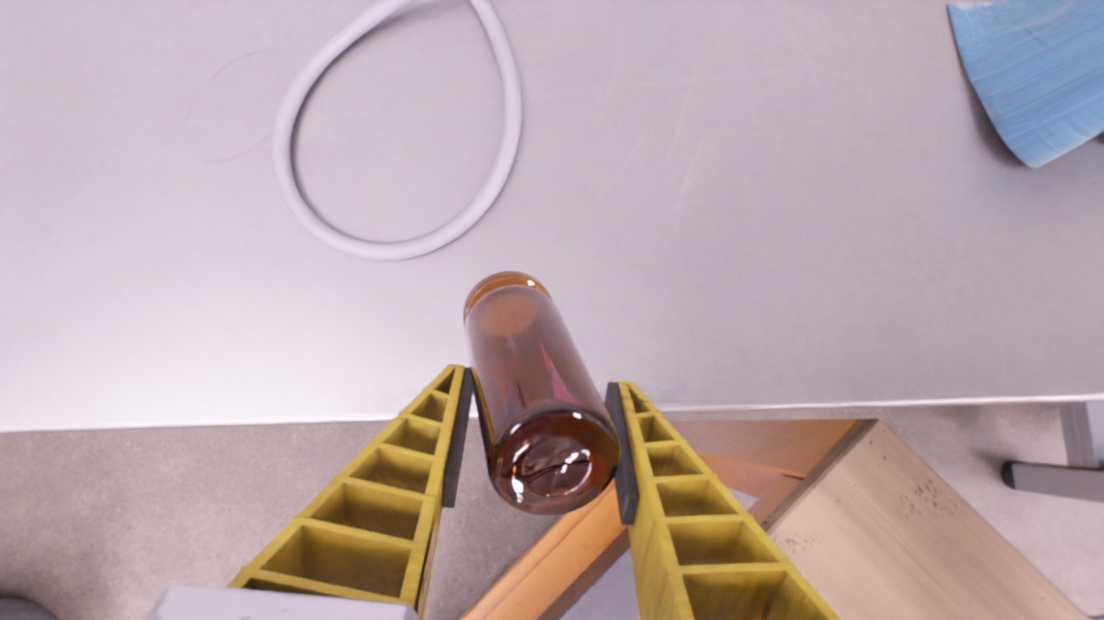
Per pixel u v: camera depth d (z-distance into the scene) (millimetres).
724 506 98
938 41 299
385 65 304
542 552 898
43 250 294
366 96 302
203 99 304
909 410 1051
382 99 301
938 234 284
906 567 296
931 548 297
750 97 297
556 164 294
